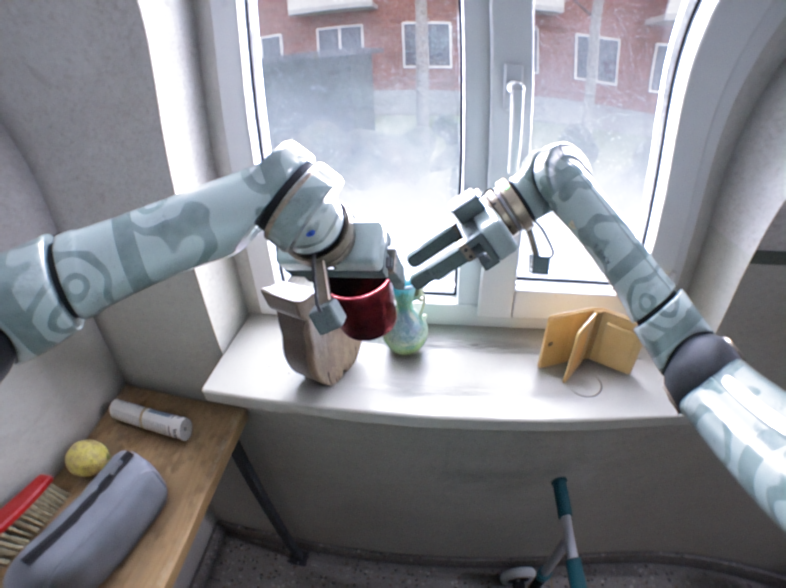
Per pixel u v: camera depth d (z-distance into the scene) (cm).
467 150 59.6
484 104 55.3
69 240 22.8
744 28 41.1
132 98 47.9
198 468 67.6
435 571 116.8
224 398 65.1
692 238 60.2
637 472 79.3
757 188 46.4
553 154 42.5
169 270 27.3
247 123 61.4
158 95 47.7
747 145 48.0
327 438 83.1
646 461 76.6
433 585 112.2
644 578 104.3
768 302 50.9
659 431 70.6
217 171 67.1
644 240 63.6
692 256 62.1
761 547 93.6
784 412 21.2
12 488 56.0
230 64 55.8
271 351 73.6
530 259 51.1
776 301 50.6
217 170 67.0
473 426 59.9
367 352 72.7
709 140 50.4
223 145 64.2
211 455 70.5
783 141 43.0
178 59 50.3
